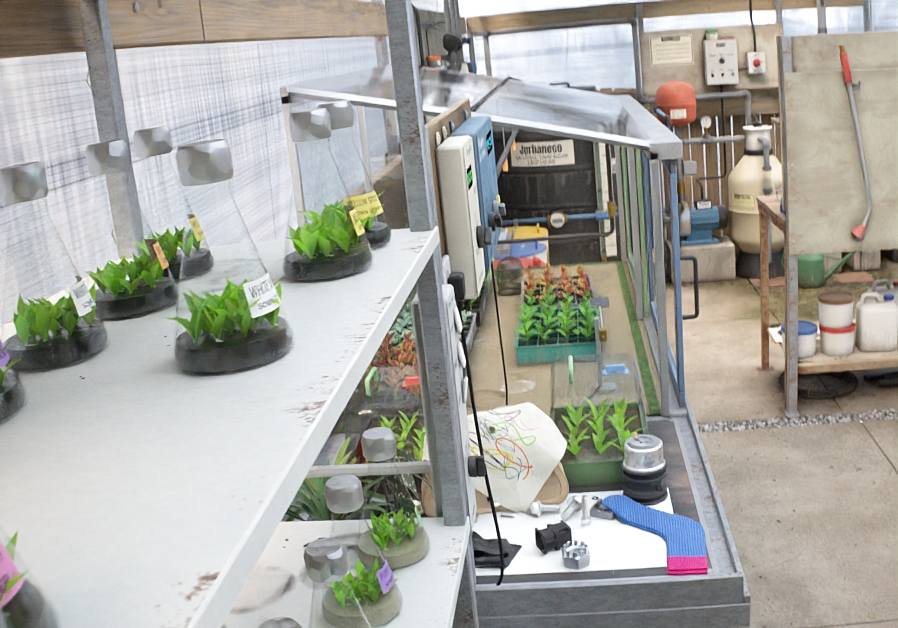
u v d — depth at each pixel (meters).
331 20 2.682
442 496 1.333
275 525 0.531
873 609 2.667
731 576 1.470
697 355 4.976
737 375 4.635
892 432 3.797
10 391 0.692
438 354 1.272
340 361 0.747
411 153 1.198
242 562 0.475
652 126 2.384
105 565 0.465
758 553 3.066
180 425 0.647
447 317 1.294
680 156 2.058
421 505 1.933
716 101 6.542
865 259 6.170
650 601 1.497
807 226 3.842
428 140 1.340
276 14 2.153
